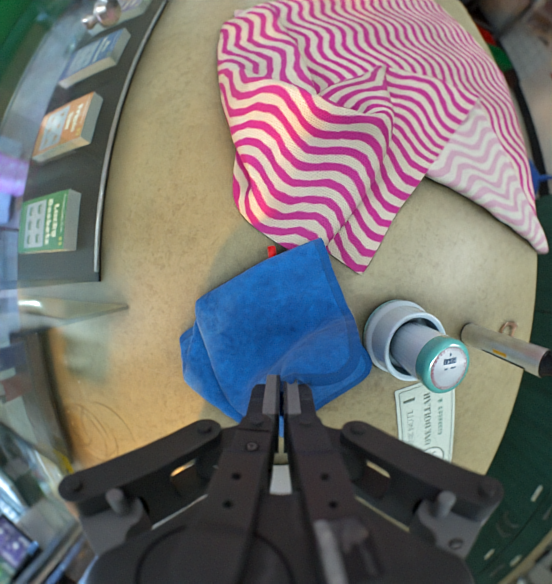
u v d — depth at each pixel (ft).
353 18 0.562
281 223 0.623
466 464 0.678
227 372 0.603
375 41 0.570
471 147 0.589
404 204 0.622
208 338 0.590
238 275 0.587
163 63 0.605
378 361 0.586
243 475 0.168
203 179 0.635
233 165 0.630
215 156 0.629
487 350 0.513
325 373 0.394
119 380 0.690
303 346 0.445
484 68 0.550
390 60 0.576
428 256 0.630
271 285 0.572
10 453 3.783
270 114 0.503
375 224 0.623
